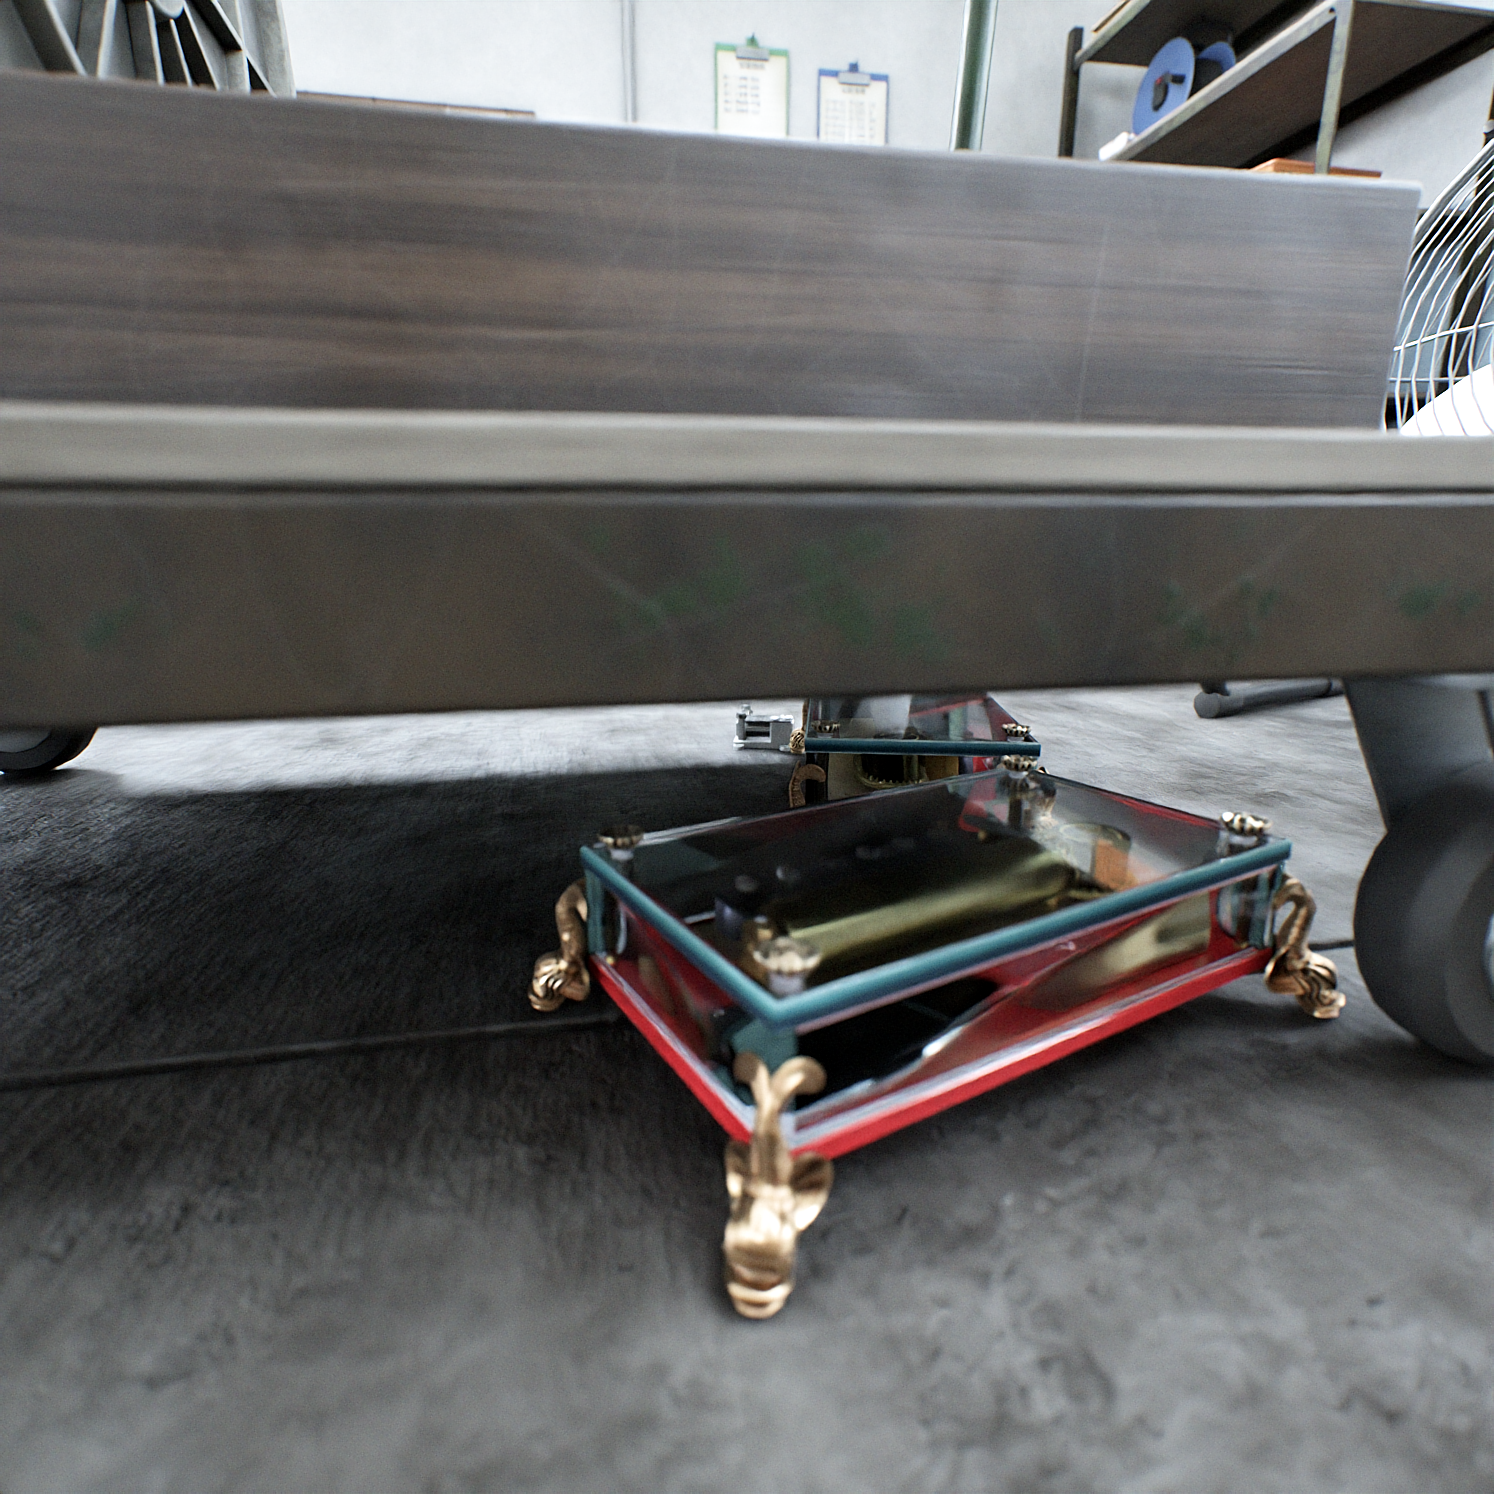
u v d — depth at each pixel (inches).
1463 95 77.26
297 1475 6.14
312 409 8.90
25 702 5.50
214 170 8.29
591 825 20.36
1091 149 109.33
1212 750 27.12
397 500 5.64
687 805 21.87
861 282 9.60
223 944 14.34
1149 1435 6.36
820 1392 6.68
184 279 8.44
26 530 5.29
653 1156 9.29
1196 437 6.55
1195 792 22.60
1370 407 11.10
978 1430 6.39
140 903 16.02
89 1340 7.20
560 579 5.93
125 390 8.56
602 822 20.58
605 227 9.01
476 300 8.94
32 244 8.16
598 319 9.20
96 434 5.24
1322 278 10.58
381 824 20.52
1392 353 10.99
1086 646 6.78
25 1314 7.46
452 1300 7.52
